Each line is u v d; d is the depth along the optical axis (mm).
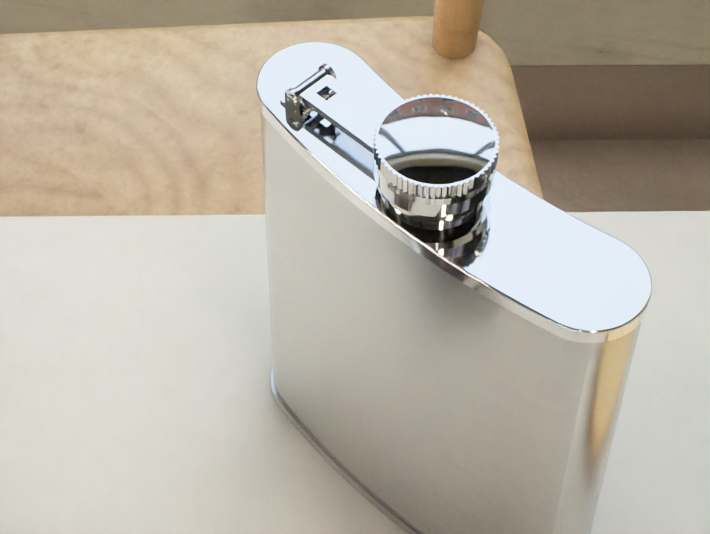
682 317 465
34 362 454
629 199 1446
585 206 1441
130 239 479
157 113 899
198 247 477
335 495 432
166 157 883
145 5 1351
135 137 890
